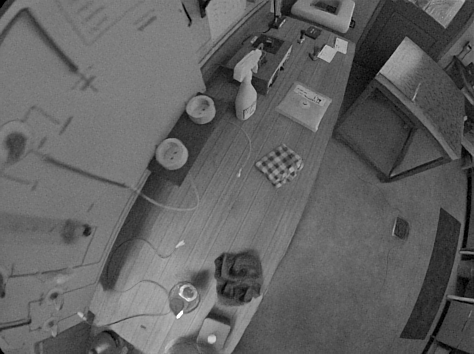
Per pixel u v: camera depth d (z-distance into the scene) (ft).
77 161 0.718
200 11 1.332
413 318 3.569
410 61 2.773
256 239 1.629
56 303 0.664
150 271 1.539
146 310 1.433
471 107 3.776
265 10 2.398
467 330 1.757
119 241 1.604
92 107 0.680
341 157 4.915
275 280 4.099
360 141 5.057
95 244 1.043
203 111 1.441
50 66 0.390
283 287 4.051
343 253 4.243
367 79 5.761
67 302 0.823
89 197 0.878
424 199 4.579
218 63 1.981
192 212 1.690
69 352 1.038
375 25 4.132
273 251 1.601
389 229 4.373
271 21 2.368
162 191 1.740
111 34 0.562
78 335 1.253
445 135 2.296
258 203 1.714
